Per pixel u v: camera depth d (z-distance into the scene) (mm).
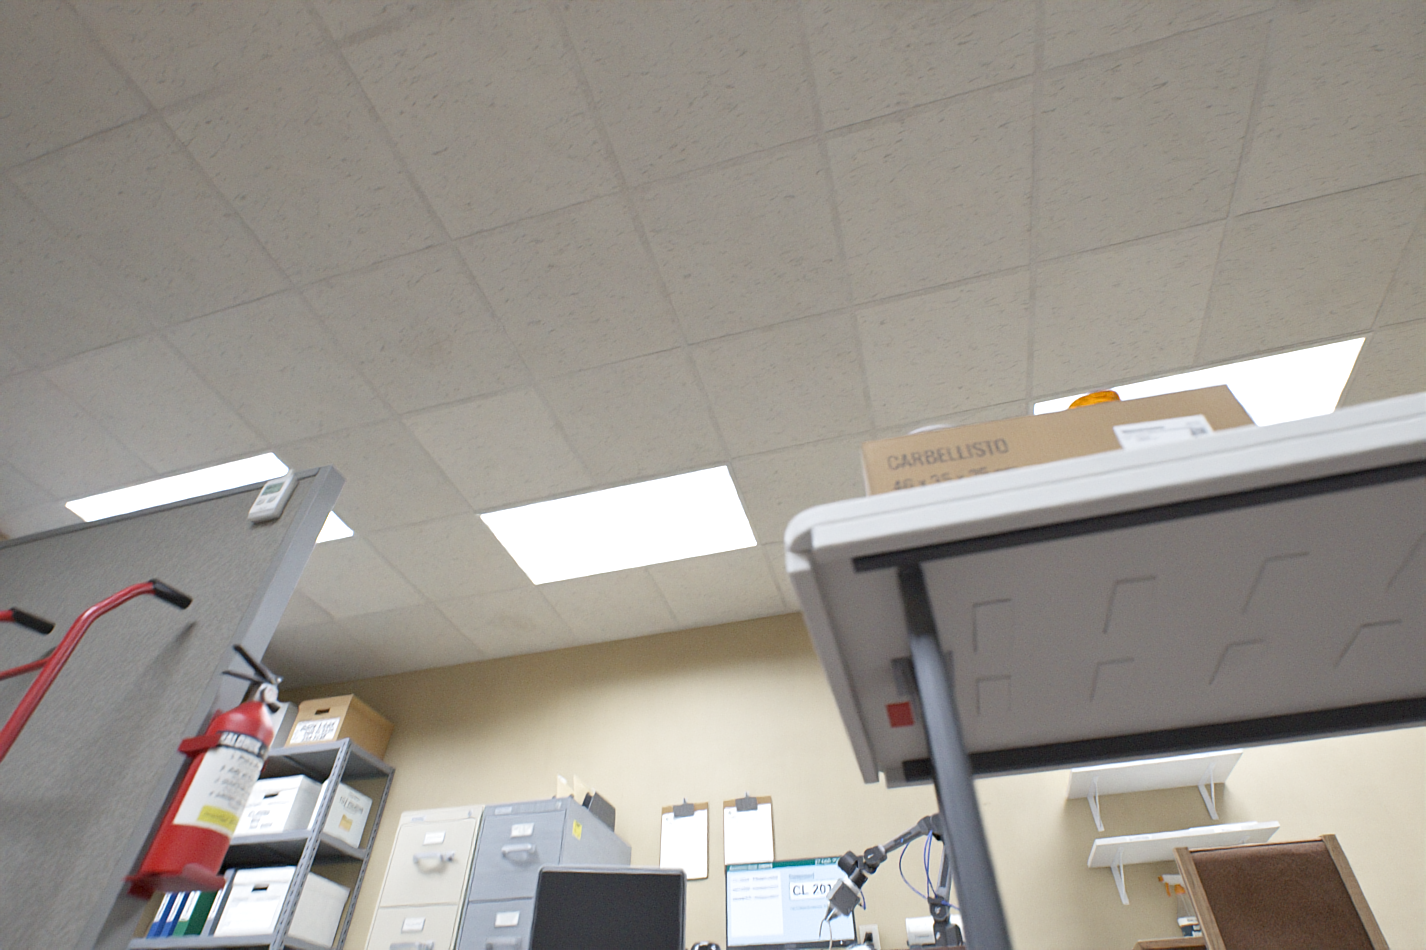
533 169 2151
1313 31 1868
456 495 3212
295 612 3910
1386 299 2462
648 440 2966
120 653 1530
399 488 3179
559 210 2243
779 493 3206
